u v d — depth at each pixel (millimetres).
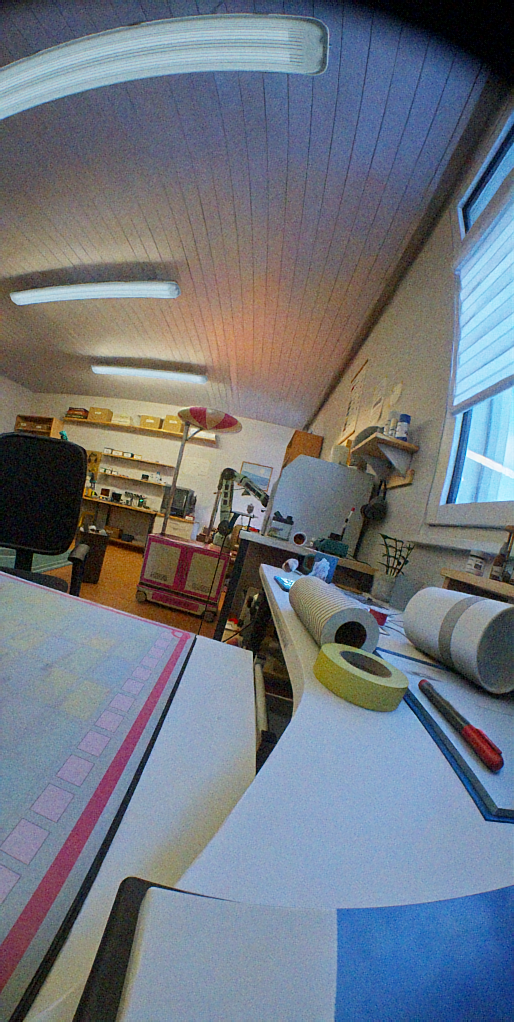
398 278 1272
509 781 139
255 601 1587
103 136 699
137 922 64
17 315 2660
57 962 73
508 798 123
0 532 1321
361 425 1882
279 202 986
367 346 1922
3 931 76
